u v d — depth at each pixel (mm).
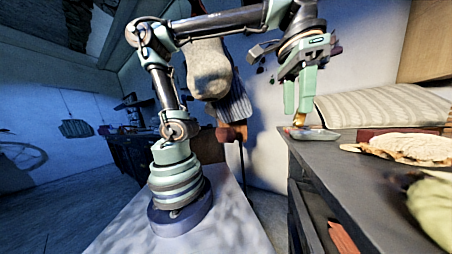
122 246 177
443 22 357
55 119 1638
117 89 2333
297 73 180
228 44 872
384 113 399
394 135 149
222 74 302
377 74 519
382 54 498
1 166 1296
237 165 1133
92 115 1985
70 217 885
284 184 906
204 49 305
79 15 1286
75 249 640
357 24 514
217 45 328
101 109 2096
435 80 430
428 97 373
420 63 414
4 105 1324
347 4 516
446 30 351
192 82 352
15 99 1383
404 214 77
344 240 171
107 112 2173
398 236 65
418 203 61
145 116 2087
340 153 197
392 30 469
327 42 127
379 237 65
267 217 741
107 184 1372
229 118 502
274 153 887
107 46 1547
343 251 170
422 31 405
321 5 560
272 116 825
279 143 846
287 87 198
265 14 152
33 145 1477
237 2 764
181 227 184
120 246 177
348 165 152
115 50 1668
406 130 199
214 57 291
